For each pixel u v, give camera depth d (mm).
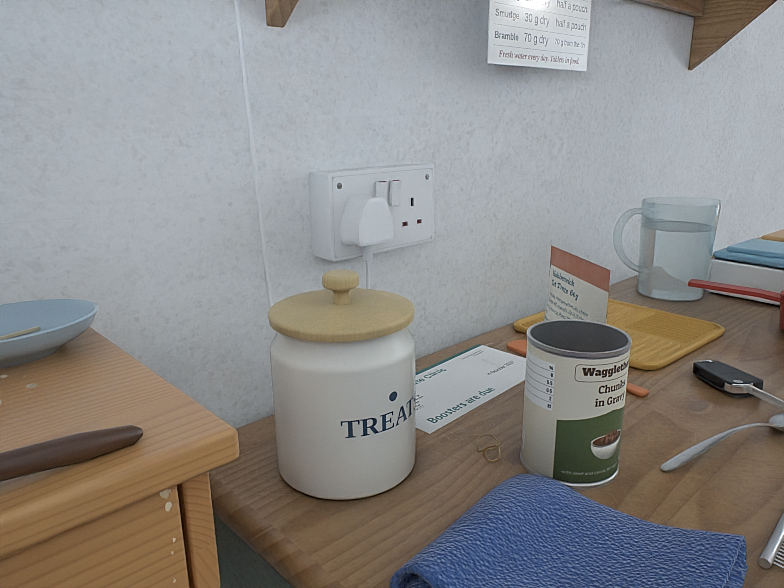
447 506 439
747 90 1341
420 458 501
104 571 267
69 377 348
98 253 471
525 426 480
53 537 248
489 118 759
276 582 454
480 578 344
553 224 907
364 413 426
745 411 573
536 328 487
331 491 441
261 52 531
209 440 280
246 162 542
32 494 239
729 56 1236
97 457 264
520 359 702
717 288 819
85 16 433
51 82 427
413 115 670
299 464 445
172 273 515
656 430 540
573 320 496
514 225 840
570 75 862
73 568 257
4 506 231
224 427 289
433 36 667
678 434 533
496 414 574
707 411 574
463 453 508
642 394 603
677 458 485
